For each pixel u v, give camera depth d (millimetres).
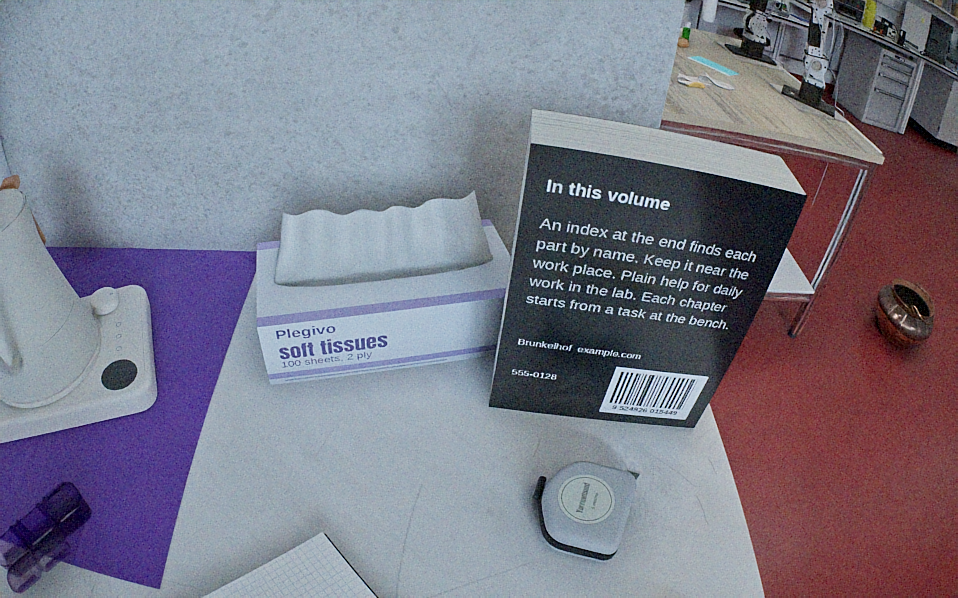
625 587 357
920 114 4307
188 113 521
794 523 1285
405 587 357
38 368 394
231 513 390
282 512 396
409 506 409
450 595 354
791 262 1846
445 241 521
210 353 511
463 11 464
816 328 1918
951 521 1180
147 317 508
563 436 464
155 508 381
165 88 501
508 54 489
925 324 1716
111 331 484
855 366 1759
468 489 422
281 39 477
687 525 395
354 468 432
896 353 1813
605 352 427
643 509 409
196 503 392
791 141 1358
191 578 343
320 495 410
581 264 379
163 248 629
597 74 499
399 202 592
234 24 464
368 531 390
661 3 448
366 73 502
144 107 513
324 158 559
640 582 360
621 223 355
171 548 359
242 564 358
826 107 1571
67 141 530
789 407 1616
